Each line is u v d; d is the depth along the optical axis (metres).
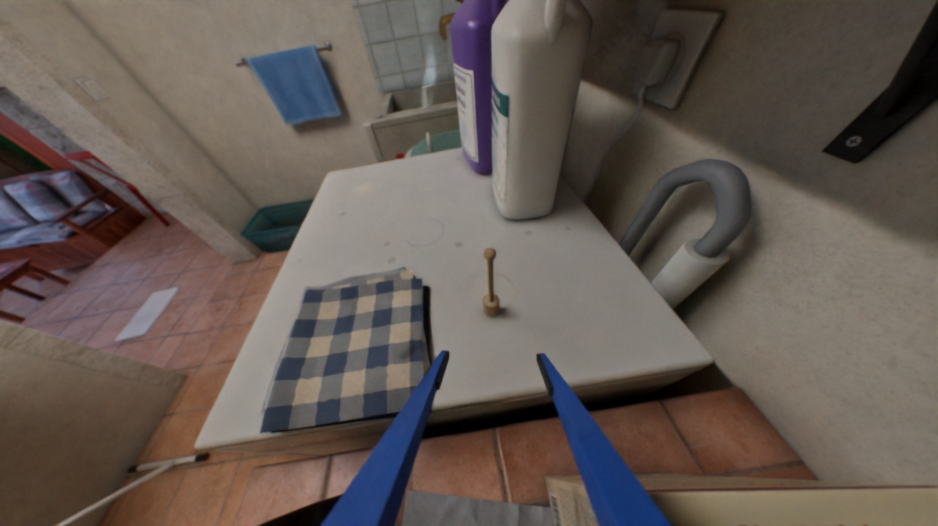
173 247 2.258
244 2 1.215
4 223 2.344
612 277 0.311
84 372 1.015
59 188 2.342
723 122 0.251
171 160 1.480
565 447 0.260
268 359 0.297
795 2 0.190
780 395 0.243
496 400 0.242
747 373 0.269
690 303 0.323
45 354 0.929
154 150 1.401
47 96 1.101
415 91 1.540
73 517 0.800
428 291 0.334
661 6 0.294
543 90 0.263
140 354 1.508
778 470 0.229
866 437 0.192
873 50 0.160
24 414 0.867
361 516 0.061
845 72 0.173
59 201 2.382
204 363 1.408
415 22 1.338
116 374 1.102
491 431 0.278
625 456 0.249
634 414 0.271
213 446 0.245
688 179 0.256
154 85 1.405
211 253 2.117
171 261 2.116
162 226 2.550
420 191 0.508
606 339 0.261
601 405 0.365
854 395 0.194
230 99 1.496
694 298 0.316
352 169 0.621
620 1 0.351
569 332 0.271
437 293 0.330
